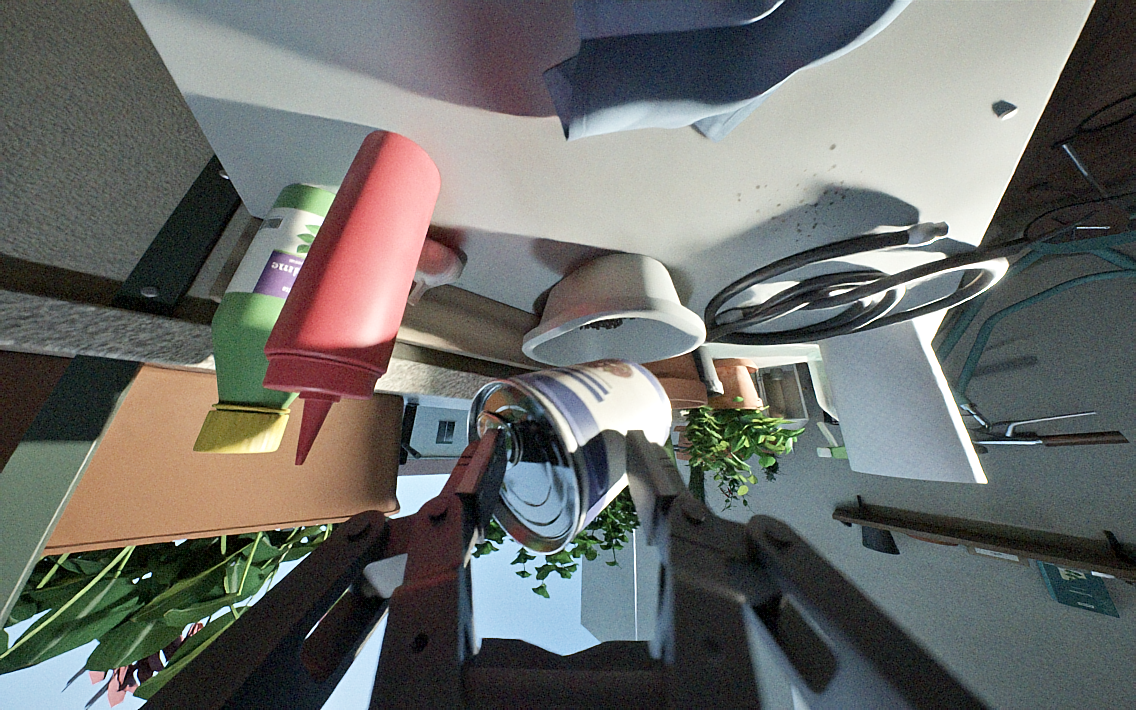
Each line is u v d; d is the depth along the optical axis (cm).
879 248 20.8
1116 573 67.4
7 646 15.5
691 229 22.4
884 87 12.1
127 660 17.2
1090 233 73.8
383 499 27.8
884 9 8.0
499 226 23.2
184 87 13.3
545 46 11.7
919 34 10.3
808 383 148.1
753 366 57.4
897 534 110.2
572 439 8.8
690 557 5.4
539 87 13.2
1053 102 67.9
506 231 23.8
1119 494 76.3
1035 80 11.3
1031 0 9.2
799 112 13.5
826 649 5.2
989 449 96.9
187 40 11.5
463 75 12.8
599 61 11.2
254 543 23.3
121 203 19.7
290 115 14.7
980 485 96.7
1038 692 78.9
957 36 10.3
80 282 17.7
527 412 10.3
